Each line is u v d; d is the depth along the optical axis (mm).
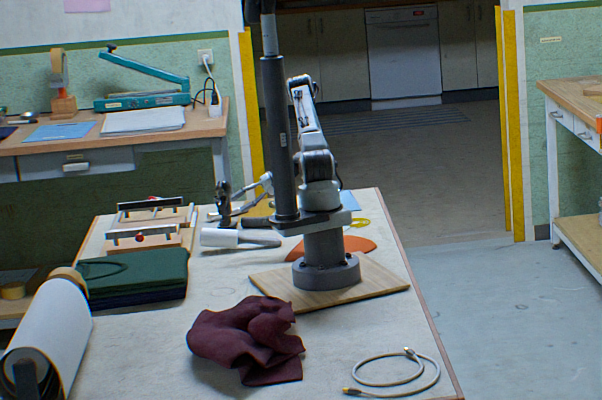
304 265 2813
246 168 5631
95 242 3333
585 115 4793
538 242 5919
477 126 8690
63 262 5546
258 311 2568
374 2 9217
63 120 5184
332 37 9259
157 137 4774
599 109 4873
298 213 2719
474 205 6647
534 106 5783
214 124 4881
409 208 6672
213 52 5471
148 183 5573
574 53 5749
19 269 5474
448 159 7750
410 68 9413
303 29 9208
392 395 2217
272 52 2617
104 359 2490
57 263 5537
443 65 9456
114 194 5560
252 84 5534
